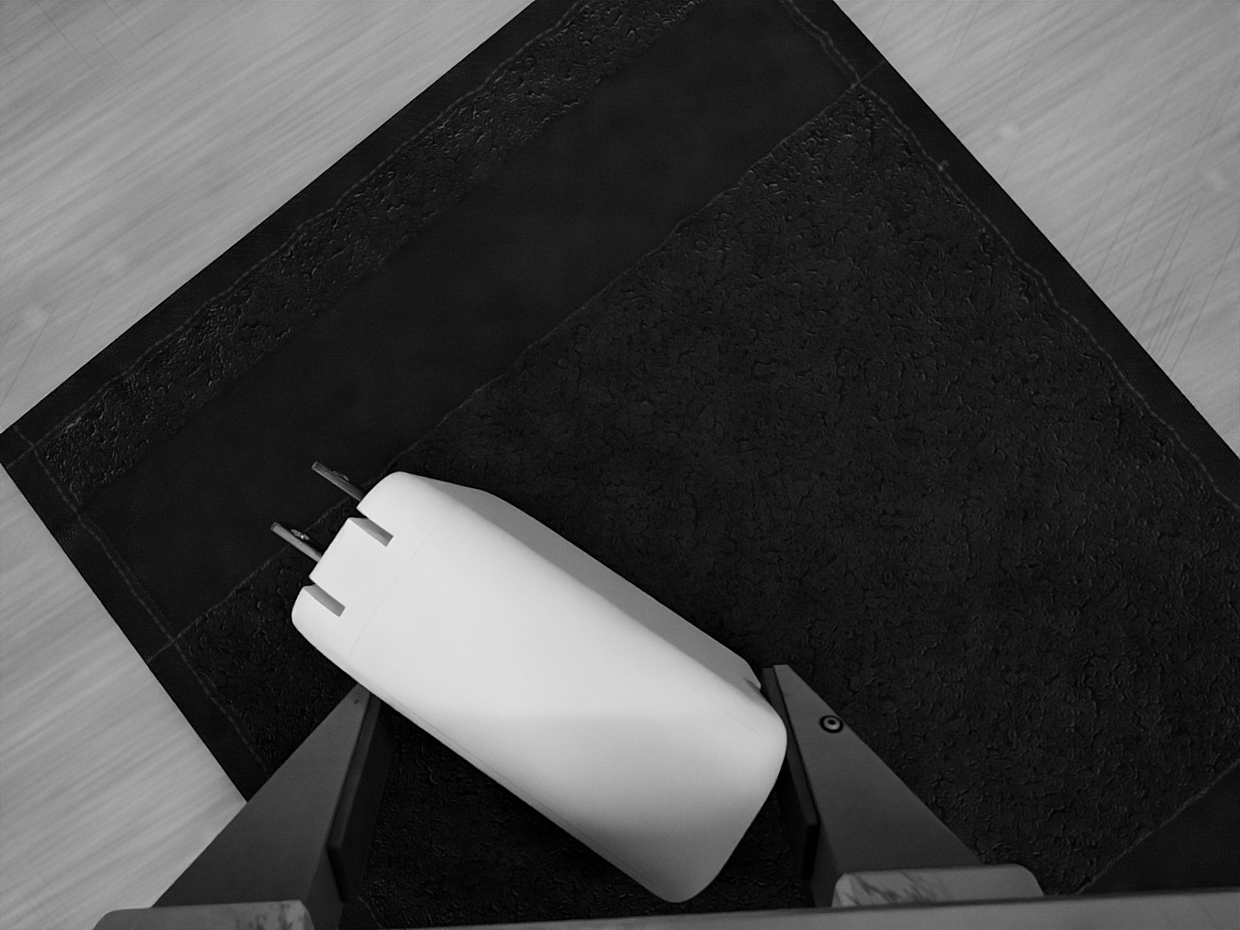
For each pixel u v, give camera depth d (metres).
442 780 0.198
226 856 0.110
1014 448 0.196
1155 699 0.190
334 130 0.217
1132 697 0.190
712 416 0.201
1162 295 0.201
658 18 0.210
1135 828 0.188
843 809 0.116
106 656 0.210
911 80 0.209
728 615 0.197
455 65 0.212
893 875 0.104
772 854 0.192
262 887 0.106
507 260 0.207
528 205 0.208
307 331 0.209
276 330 0.210
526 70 0.211
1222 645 0.190
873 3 0.211
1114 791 0.188
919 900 0.101
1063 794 0.189
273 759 0.201
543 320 0.206
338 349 0.208
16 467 0.211
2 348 0.218
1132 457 0.194
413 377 0.206
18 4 0.226
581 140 0.209
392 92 0.217
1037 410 0.197
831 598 0.196
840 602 0.196
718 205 0.205
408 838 0.197
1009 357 0.198
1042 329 0.198
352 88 0.218
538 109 0.210
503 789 0.197
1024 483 0.195
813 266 0.203
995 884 0.103
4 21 0.226
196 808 0.205
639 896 0.193
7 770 0.209
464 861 0.196
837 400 0.200
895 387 0.199
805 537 0.197
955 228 0.201
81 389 0.211
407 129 0.212
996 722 0.191
